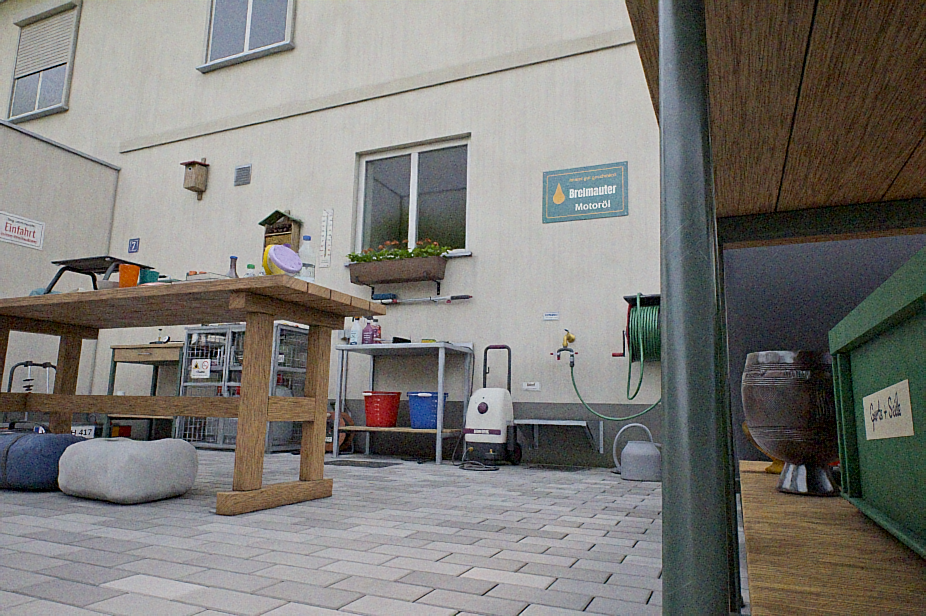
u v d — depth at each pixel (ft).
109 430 18.137
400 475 10.778
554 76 15.232
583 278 14.086
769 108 2.337
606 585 4.181
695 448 0.824
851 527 1.597
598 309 13.827
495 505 7.591
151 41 22.005
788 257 4.779
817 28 1.850
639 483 10.370
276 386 15.828
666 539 0.800
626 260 13.751
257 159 18.911
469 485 9.585
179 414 8.114
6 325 9.236
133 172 21.220
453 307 15.324
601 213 14.150
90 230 20.503
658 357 12.190
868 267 4.542
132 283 7.729
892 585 1.048
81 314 8.952
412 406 13.976
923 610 0.915
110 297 7.549
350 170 17.361
